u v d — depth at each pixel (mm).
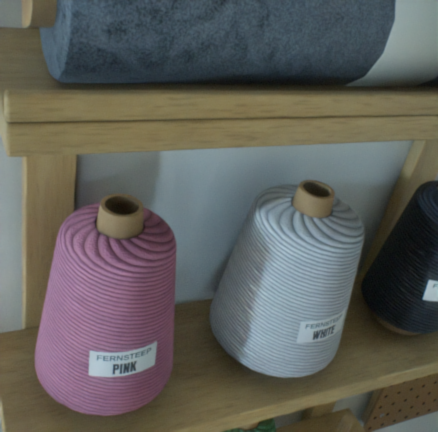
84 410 436
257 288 477
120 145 295
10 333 516
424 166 621
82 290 392
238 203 566
